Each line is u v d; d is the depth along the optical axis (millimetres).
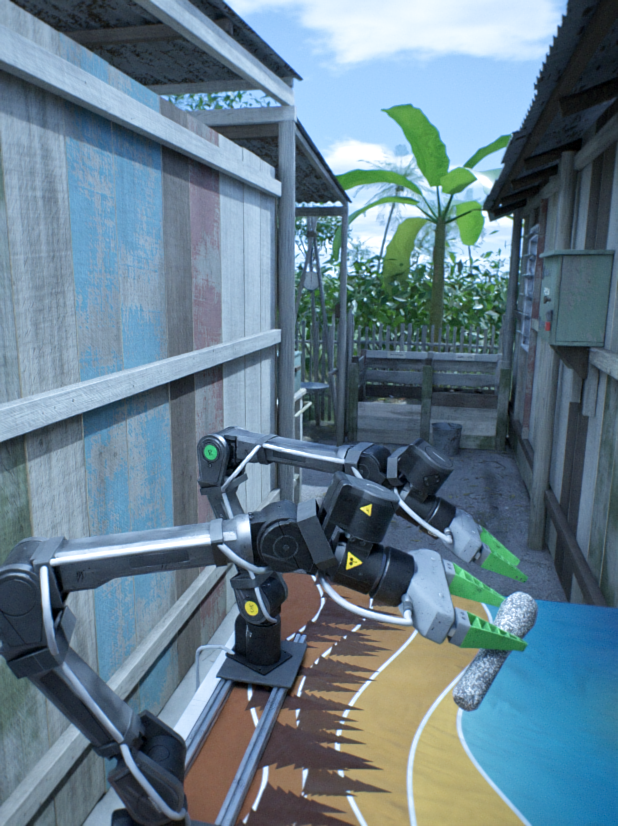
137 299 2050
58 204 1616
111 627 1999
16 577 636
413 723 1061
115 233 1894
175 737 776
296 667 1167
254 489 3450
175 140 2158
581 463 3105
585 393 2875
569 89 2343
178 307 2360
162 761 732
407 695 1133
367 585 699
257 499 3518
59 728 1750
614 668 1217
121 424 1991
